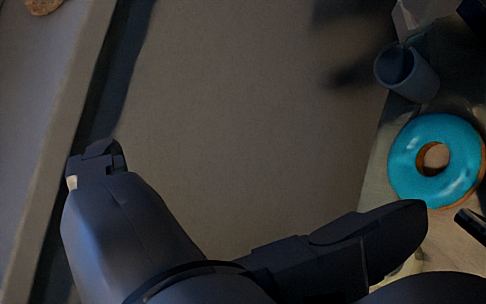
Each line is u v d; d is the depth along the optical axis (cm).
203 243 69.8
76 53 47.4
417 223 22.8
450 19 58.8
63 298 56.6
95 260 18.0
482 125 53.8
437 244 53.9
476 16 51.9
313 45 79.5
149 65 60.3
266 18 72.0
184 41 63.2
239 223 73.9
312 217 85.2
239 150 71.9
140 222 19.0
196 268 17.7
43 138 46.6
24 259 46.5
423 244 54.9
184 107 64.6
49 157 46.9
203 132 67.2
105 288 17.4
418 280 13.9
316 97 81.7
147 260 17.7
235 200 72.7
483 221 43.3
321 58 81.2
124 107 58.8
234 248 73.9
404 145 55.2
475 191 52.8
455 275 13.9
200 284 15.7
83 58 47.9
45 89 48.4
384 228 21.5
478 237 42.4
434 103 57.7
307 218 84.3
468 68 56.2
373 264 21.3
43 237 47.6
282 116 76.9
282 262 19.6
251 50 70.9
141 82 59.9
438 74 58.2
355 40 86.7
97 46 48.7
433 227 54.6
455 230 53.1
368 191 60.5
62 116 47.3
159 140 62.7
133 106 59.6
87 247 18.5
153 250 18.1
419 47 60.6
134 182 21.6
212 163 68.9
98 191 21.1
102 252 18.0
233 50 68.7
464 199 51.6
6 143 50.9
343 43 84.6
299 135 80.1
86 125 55.9
